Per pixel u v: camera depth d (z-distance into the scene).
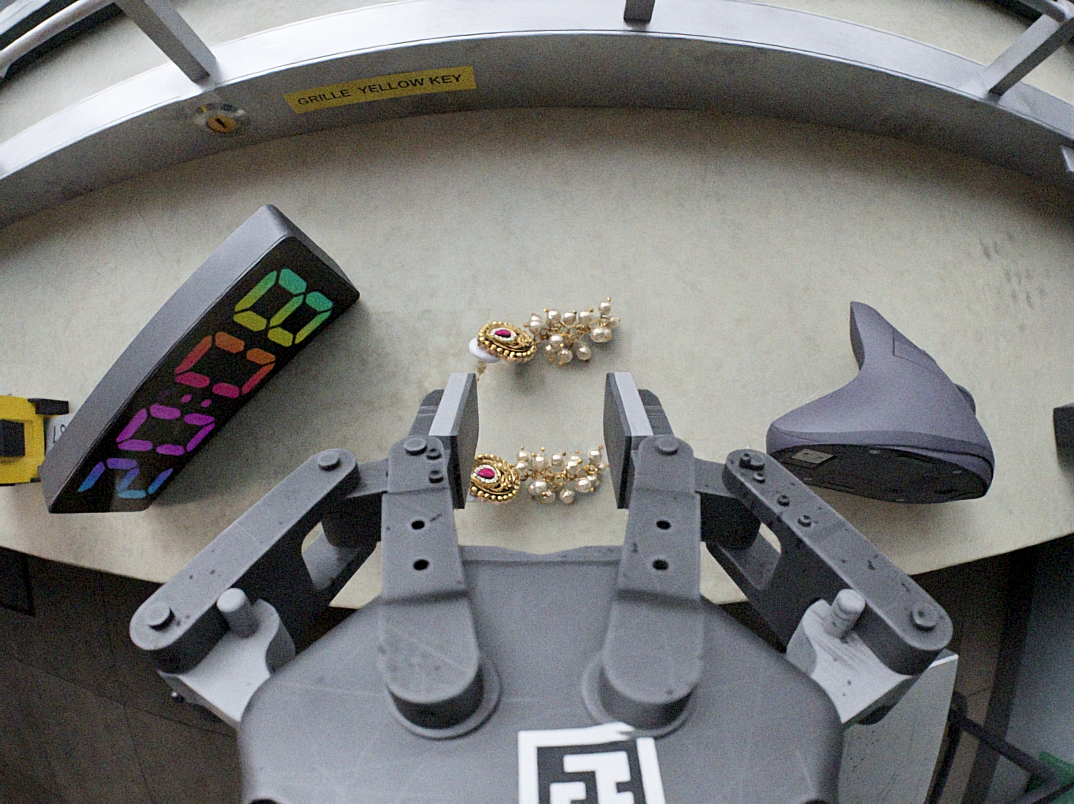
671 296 0.209
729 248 0.210
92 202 0.226
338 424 0.209
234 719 0.056
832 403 0.161
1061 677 0.531
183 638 0.060
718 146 0.214
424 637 0.056
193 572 0.071
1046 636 0.596
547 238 0.213
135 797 0.741
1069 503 0.192
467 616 0.059
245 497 0.208
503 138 0.217
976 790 0.646
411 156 0.218
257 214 0.154
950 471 0.146
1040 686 0.577
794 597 0.082
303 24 0.171
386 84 0.190
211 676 0.061
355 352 0.211
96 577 0.786
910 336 0.204
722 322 0.207
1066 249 0.204
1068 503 0.192
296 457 0.209
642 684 0.050
